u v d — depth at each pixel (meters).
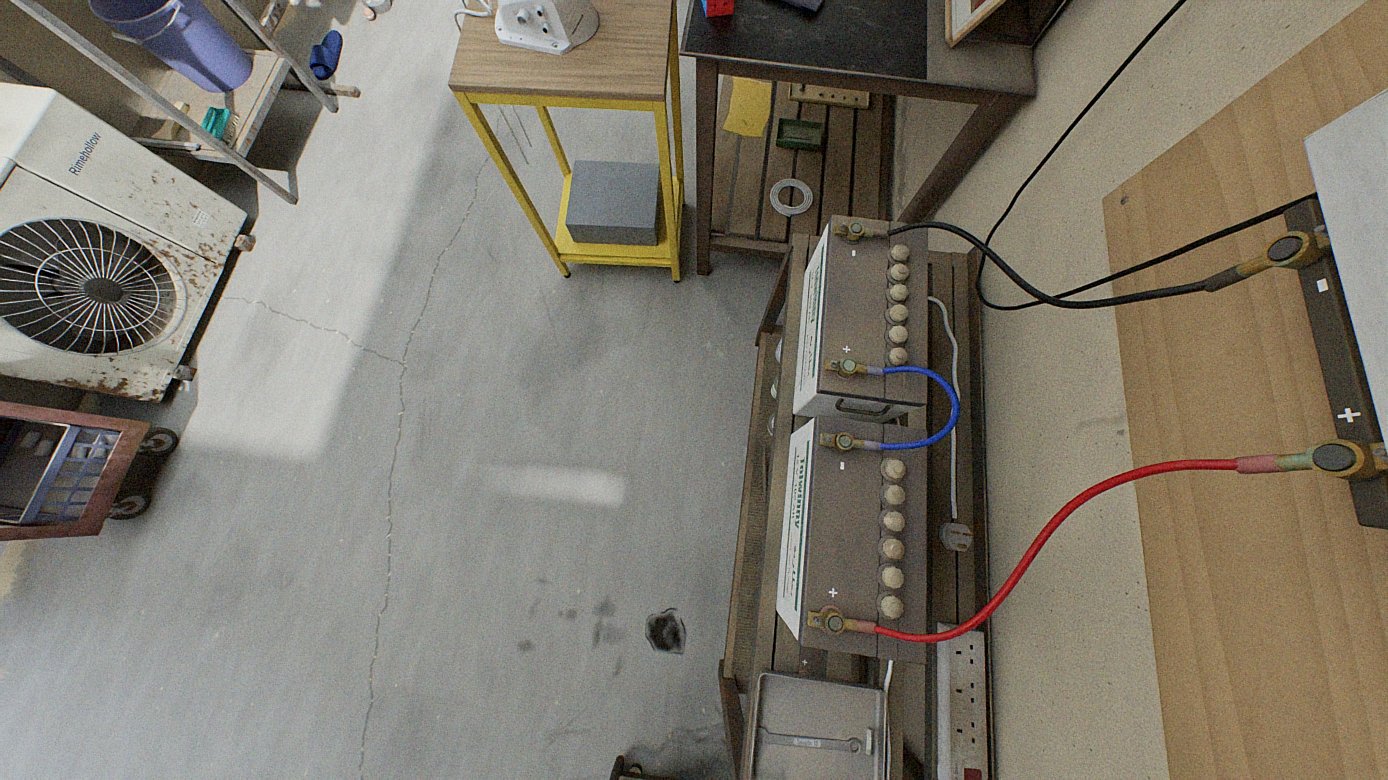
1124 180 0.585
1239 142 0.440
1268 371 0.392
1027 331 0.731
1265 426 0.389
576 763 1.199
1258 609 0.377
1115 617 0.517
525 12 0.818
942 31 0.808
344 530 1.348
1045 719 0.594
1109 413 0.561
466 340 1.513
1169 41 0.548
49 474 1.127
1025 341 0.732
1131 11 0.610
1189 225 0.477
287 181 1.671
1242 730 0.377
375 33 1.867
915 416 1.087
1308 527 0.353
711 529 1.361
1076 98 0.692
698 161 1.056
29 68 1.248
